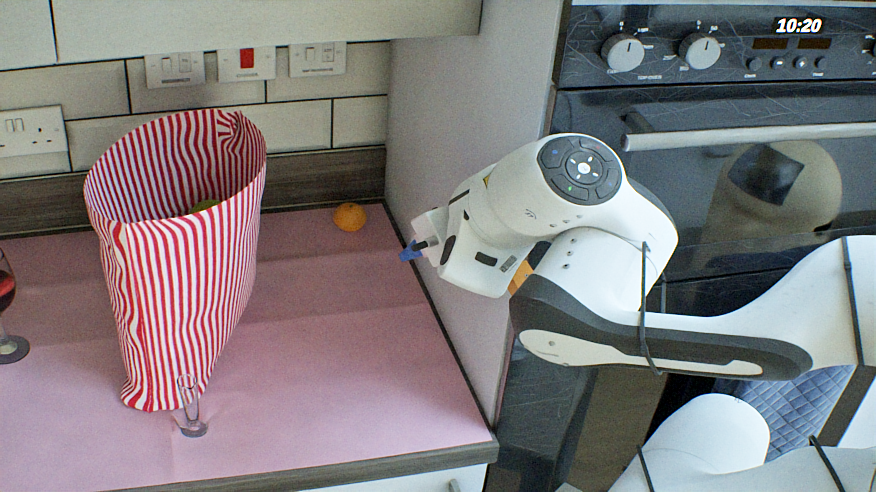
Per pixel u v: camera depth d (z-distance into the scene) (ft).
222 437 3.909
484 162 3.708
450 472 4.137
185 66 4.636
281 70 4.817
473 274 2.974
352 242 5.087
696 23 2.922
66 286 4.637
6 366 4.150
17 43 3.113
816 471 2.497
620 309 2.620
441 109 4.168
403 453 3.902
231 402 4.076
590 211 2.601
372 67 4.936
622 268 2.692
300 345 4.405
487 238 2.945
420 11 3.434
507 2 3.241
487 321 3.926
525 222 2.731
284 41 3.380
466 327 4.226
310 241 5.073
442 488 4.202
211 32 3.285
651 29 2.898
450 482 4.166
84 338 4.339
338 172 5.276
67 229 5.045
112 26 3.171
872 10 3.047
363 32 3.435
